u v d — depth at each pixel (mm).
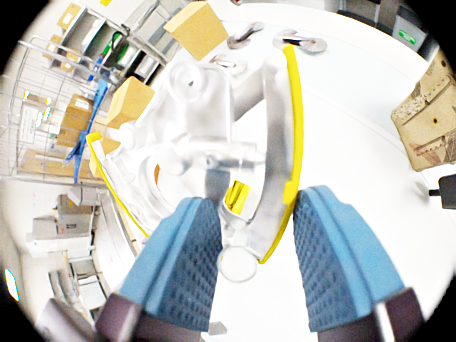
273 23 214
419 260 71
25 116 260
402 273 82
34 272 1335
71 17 514
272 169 51
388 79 114
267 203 59
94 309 2069
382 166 122
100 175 294
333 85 159
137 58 1852
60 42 631
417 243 79
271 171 51
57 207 1780
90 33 880
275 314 155
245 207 202
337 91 157
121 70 1728
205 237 51
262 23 216
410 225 91
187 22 198
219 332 177
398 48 92
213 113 54
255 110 213
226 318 188
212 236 58
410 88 94
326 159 160
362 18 489
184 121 59
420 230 81
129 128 59
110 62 1574
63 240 2044
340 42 151
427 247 67
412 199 95
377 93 126
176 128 61
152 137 68
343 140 151
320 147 164
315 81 173
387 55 108
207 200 59
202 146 53
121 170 82
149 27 1566
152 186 89
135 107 272
